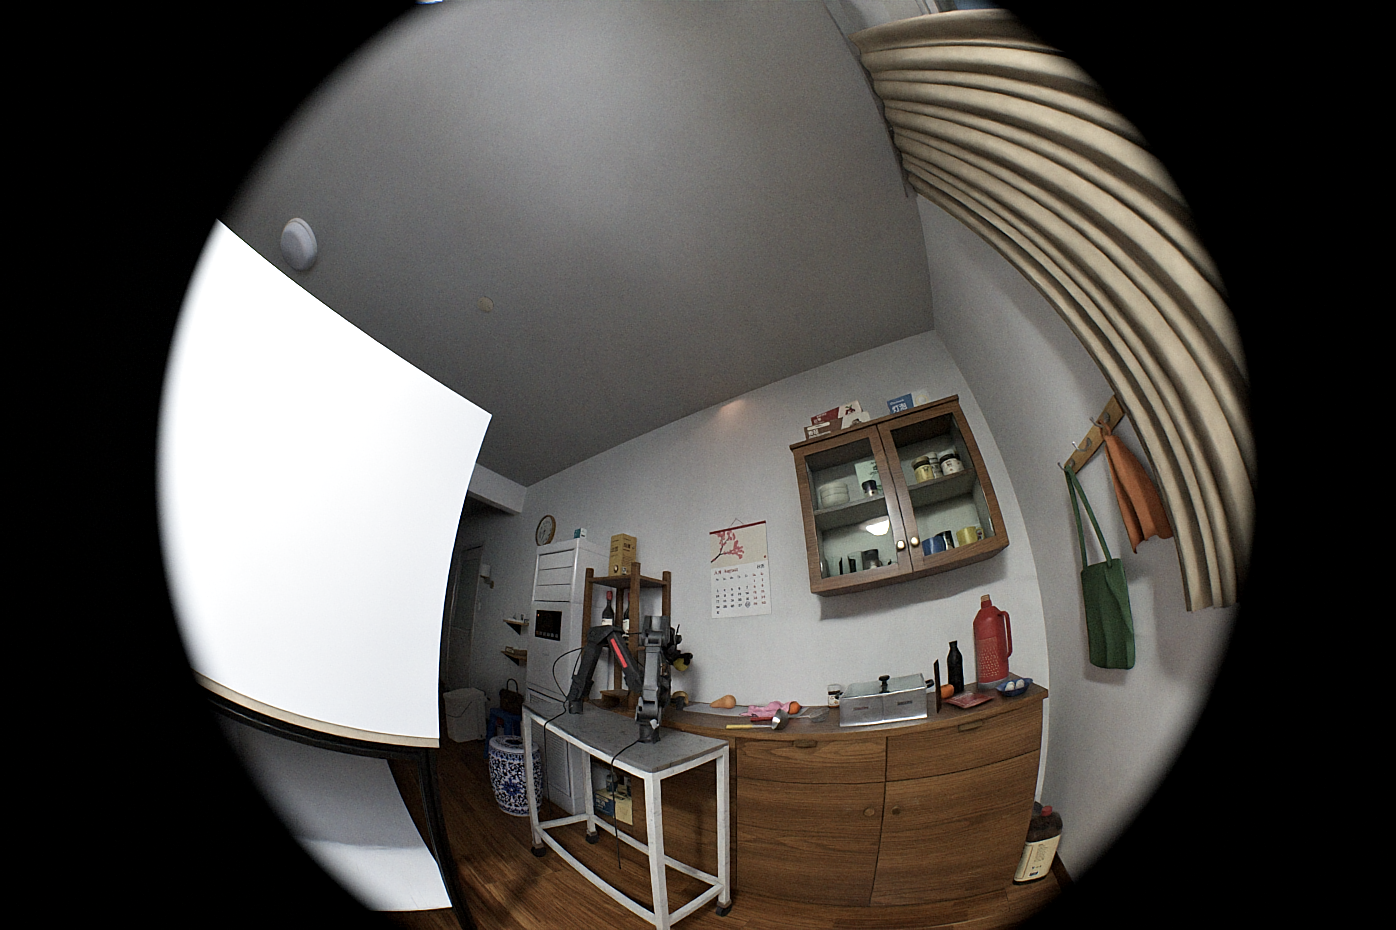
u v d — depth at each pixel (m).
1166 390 0.123
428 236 0.886
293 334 0.283
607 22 0.297
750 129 0.728
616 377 1.904
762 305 1.476
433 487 0.633
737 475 1.845
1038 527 0.809
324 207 0.436
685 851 0.705
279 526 0.253
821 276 1.305
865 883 0.381
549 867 0.570
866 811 0.540
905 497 1.054
